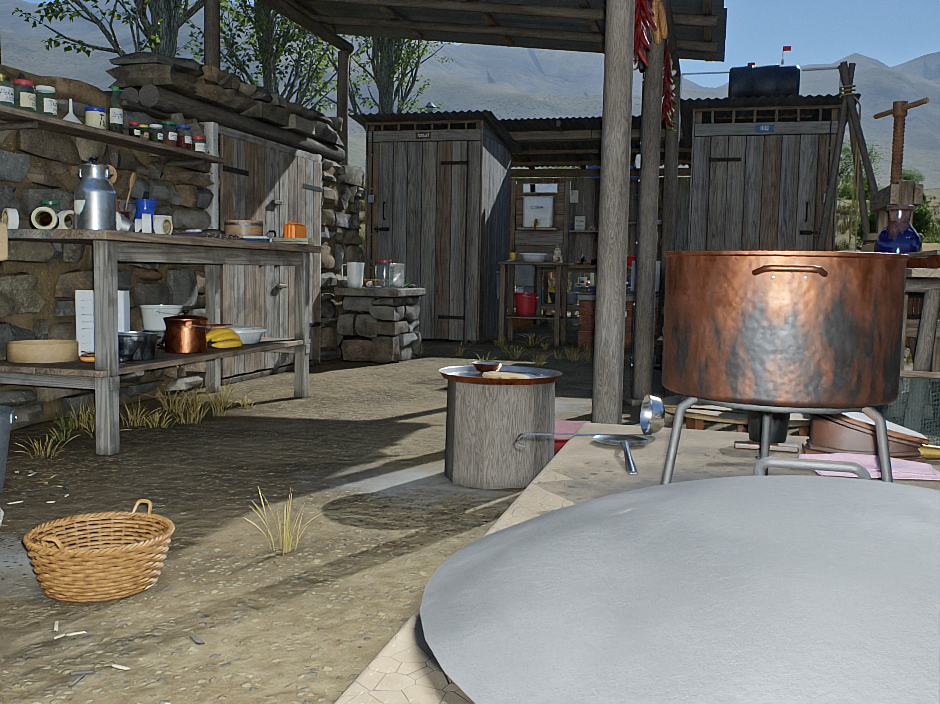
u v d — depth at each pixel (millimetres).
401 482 2976
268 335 5834
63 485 2848
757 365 1164
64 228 3505
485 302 8994
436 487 2918
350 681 1534
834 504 522
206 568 2093
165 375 4863
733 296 1176
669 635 417
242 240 4089
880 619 404
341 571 2091
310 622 1786
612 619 440
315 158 6458
